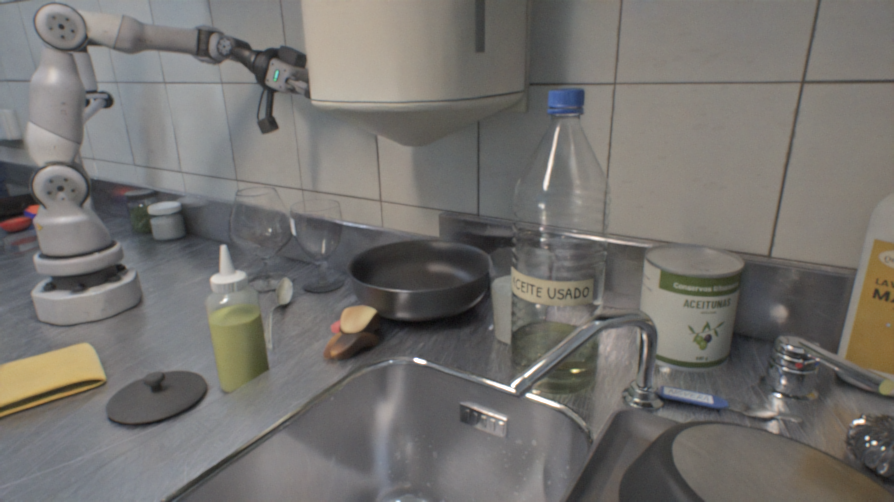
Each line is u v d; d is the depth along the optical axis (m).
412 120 0.633
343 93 0.629
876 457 0.455
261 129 0.919
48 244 0.859
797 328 0.654
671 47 0.658
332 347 0.664
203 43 0.903
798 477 0.380
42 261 0.859
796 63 0.598
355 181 1.003
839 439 0.506
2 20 1.559
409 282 0.857
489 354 0.663
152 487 0.471
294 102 1.029
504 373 0.622
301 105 1.022
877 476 0.463
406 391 0.669
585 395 0.578
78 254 0.871
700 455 0.390
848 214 0.612
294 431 0.563
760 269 0.657
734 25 0.618
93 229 0.880
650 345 0.540
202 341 0.810
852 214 0.610
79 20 0.808
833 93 0.588
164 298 0.964
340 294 0.959
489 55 0.640
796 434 0.514
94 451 0.587
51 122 0.819
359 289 0.728
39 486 0.541
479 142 0.838
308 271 1.069
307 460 0.584
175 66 1.195
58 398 0.680
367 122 0.662
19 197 1.499
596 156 0.745
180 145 1.271
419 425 0.680
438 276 0.864
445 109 0.617
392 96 0.603
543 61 0.748
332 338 0.687
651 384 0.556
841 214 0.615
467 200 0.881
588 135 0.743
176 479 0.479
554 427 0.571
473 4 0.600
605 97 0.716
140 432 0.614
